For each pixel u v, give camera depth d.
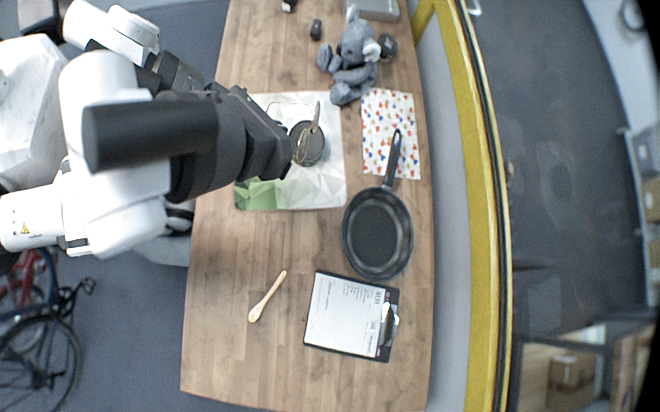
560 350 0.971
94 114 0.108
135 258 1.476
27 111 0.331
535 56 1.625
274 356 0.592
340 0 0.803
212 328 0.614
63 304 1.143
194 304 0.629
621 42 1.280
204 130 0.172
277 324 0.608
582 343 0.618
